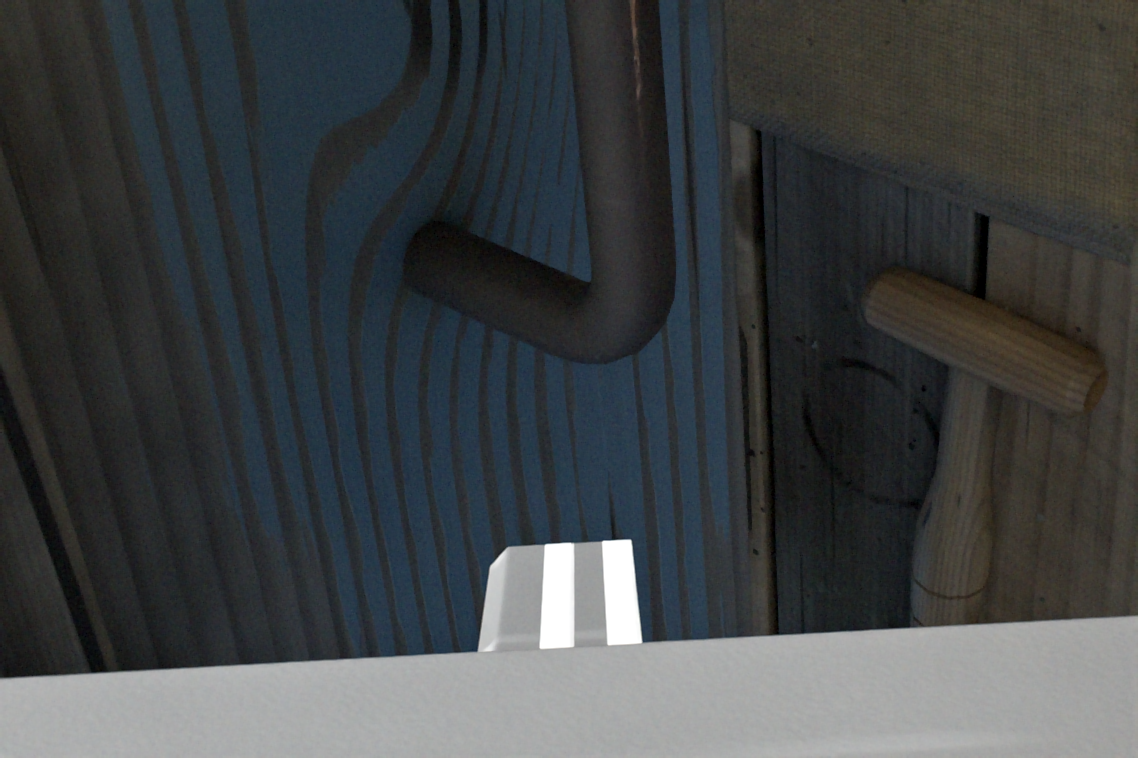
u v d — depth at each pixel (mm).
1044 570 909
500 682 138
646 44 203
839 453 967
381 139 237
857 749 126
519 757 127
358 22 227
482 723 132
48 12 195
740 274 949
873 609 1012
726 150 294
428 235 247
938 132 815
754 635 1097
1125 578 876
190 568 238
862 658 138
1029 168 792
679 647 141
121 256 213
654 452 309
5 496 192
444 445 267
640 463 307
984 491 883
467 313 244
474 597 285
